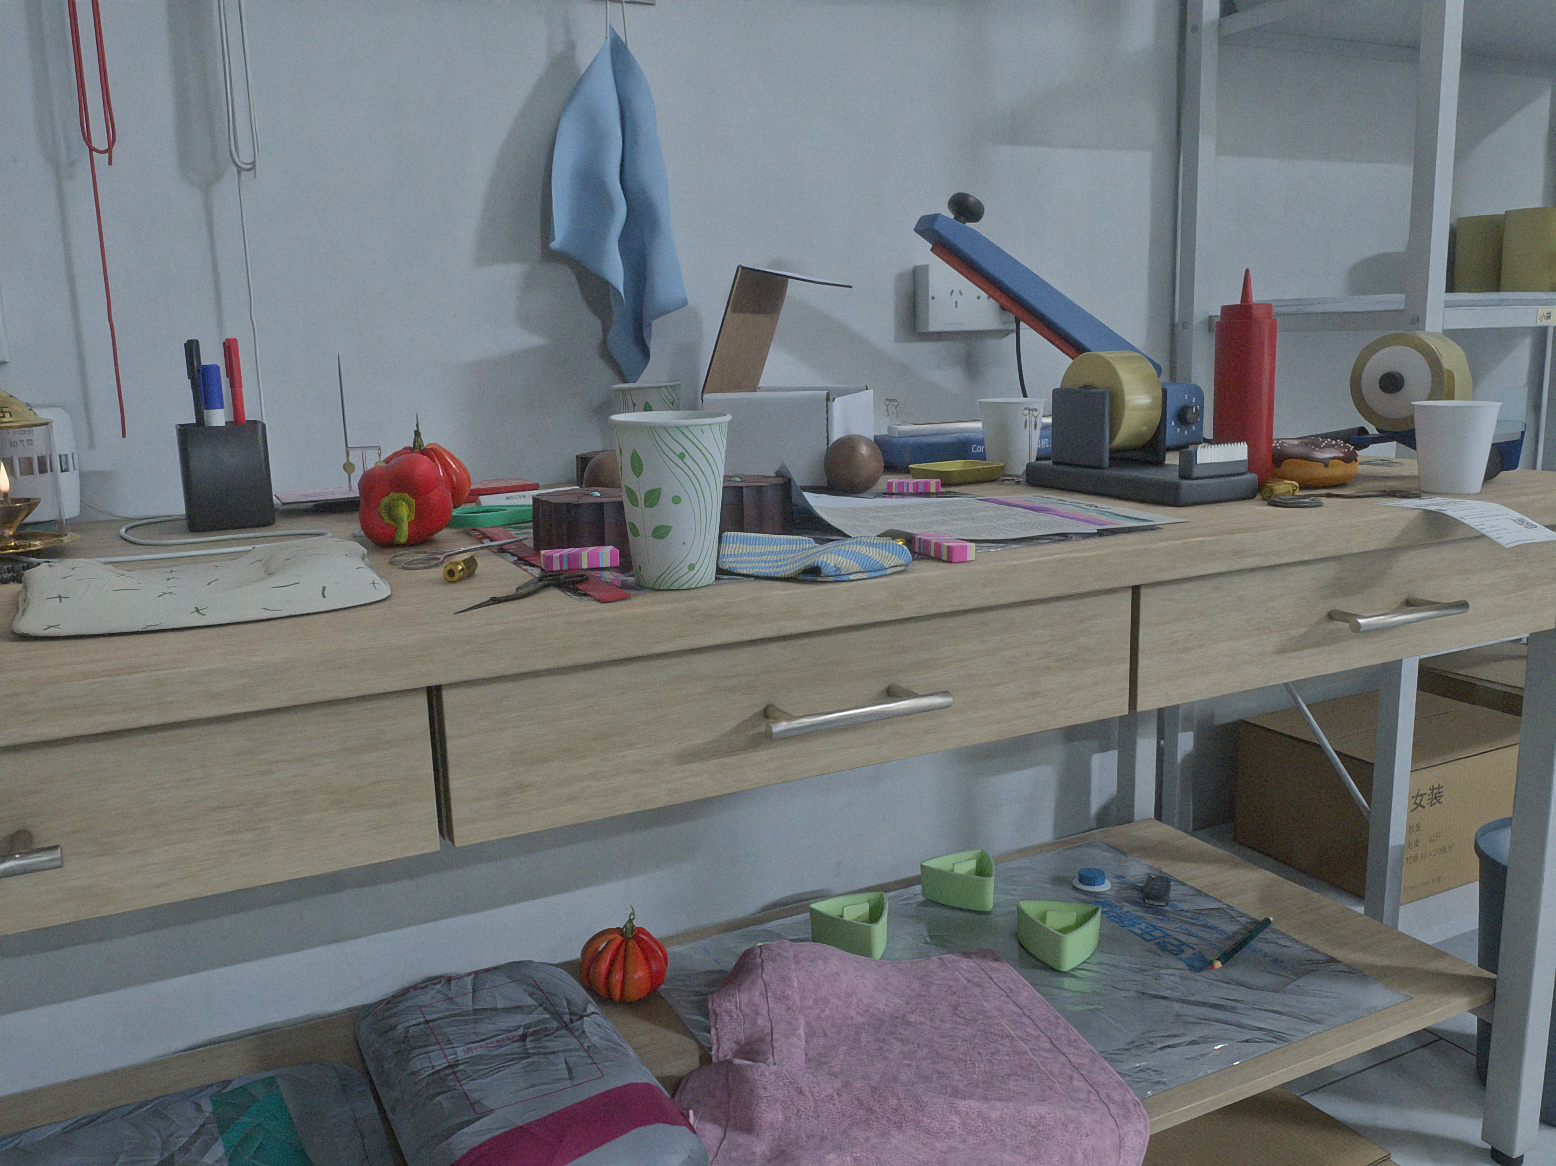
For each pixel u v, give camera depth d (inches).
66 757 26.15
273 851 28.31
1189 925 59.80
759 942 55.74
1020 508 44.29
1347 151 76.53
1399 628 43.90
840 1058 49.42
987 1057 49.19
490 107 54.22
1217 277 73.59
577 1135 41.10
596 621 29.89
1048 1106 44.99
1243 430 46.94
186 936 54.22
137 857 27.07
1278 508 43.38
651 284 55.18
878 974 54.78
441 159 53.69
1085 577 36.20
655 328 59.08
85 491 49.81
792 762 33.91
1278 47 71.62
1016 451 54.70
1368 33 72.16
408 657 28.08
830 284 52.53
